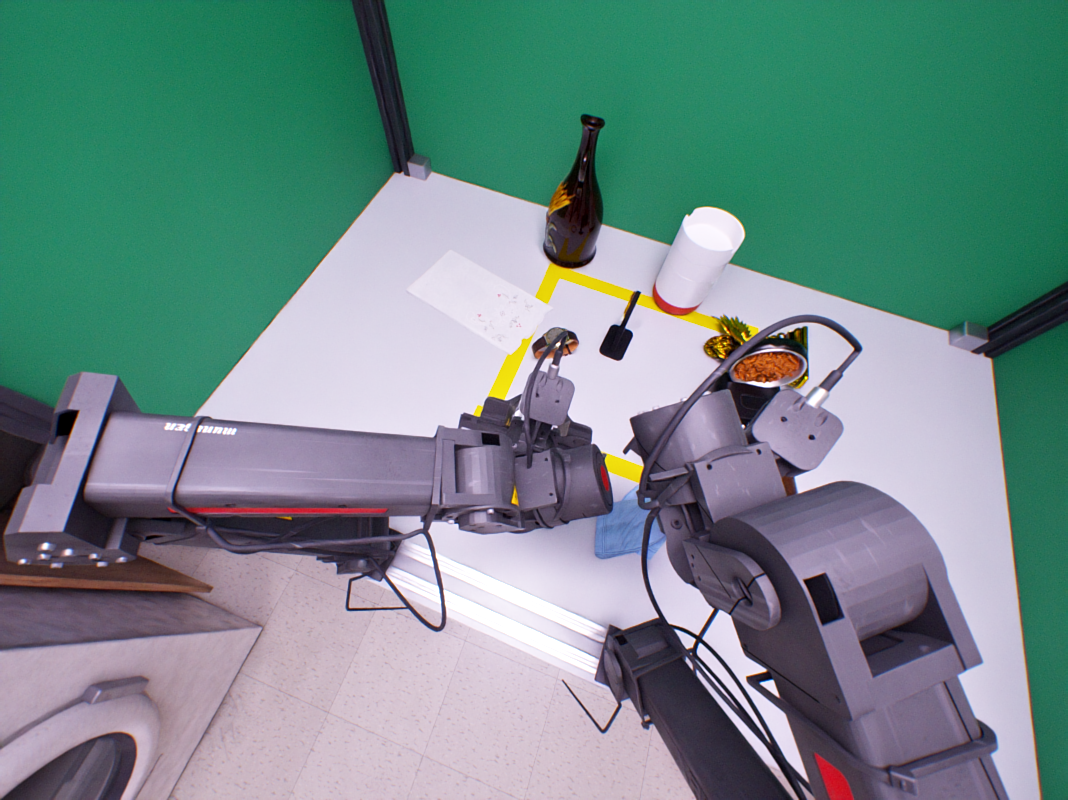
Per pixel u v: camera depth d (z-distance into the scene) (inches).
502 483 12.28
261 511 10.40
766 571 6.64
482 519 12.05
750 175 28.73
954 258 28.29
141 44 18.29
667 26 23.79
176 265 23.05
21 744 26.20
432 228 35.57
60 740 27.69
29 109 15.88
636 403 29.08
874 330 32.56
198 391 27.20
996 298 29.43
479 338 30.93
